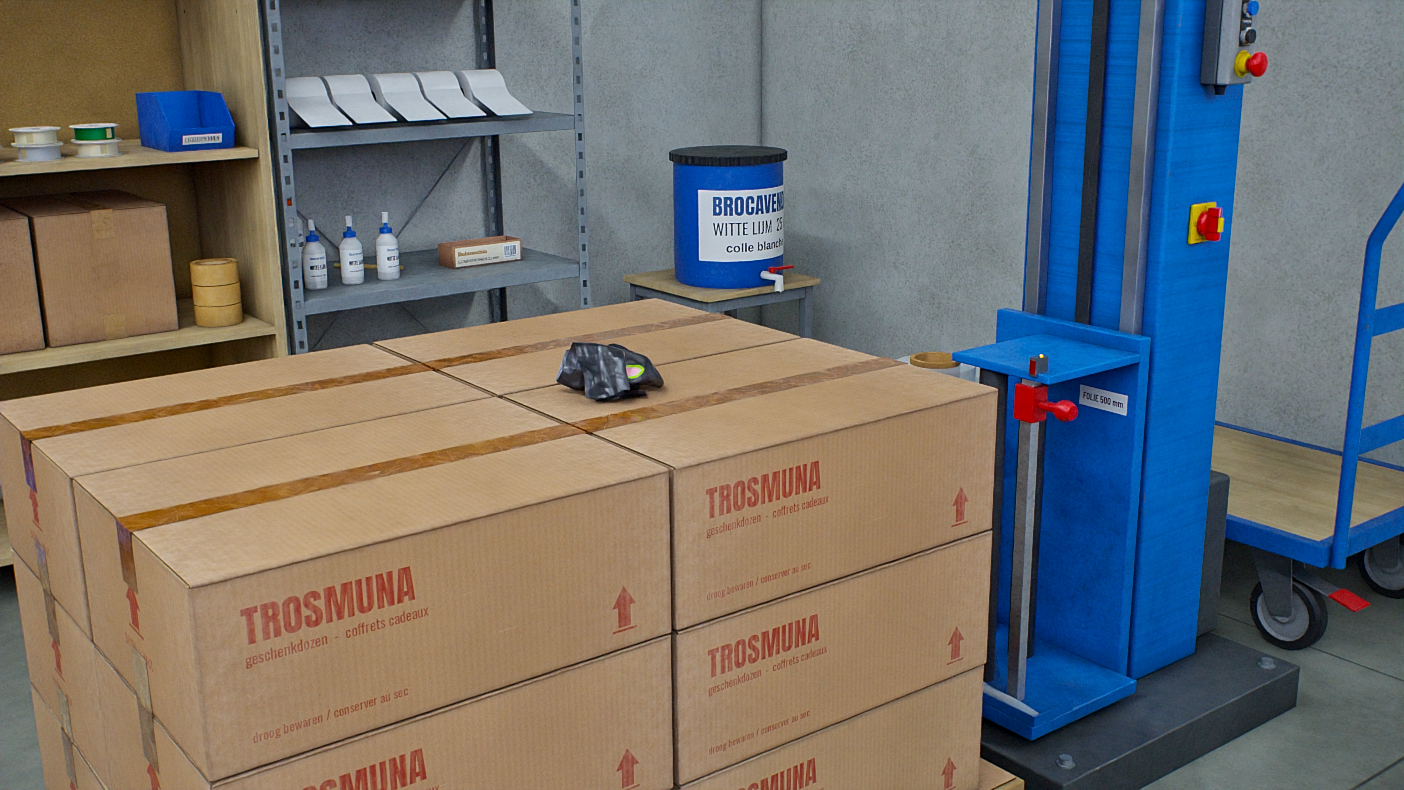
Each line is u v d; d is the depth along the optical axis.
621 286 4.692
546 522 1.478
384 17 4.016
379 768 1.417
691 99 4.711
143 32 3.614
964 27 4.123
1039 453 2.532
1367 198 3.266
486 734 1.487
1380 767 2.502
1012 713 2.419
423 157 4.174
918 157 4.352
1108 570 2.555
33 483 1.703
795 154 4.795
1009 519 2.723
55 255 3.228
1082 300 2.554
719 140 4.814
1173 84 2.350
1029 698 2.484
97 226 3.269
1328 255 3.363
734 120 4.836
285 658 1.331
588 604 1.532
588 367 1.819
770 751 1.749
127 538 1.398
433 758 1.453
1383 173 3.227
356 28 3.974
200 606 1.271
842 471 1.724
